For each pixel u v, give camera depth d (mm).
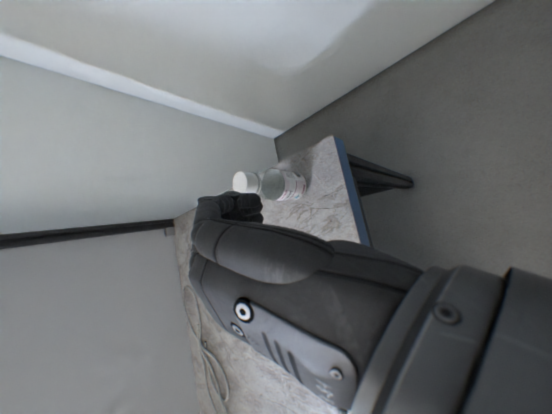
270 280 59
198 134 909
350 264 52
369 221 931
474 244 692
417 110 777
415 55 769
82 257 507
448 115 715
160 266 628
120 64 607
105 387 485
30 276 441
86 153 608
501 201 642
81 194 582
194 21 525
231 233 67
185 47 591
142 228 591
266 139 1264
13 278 425
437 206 755
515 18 597
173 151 808
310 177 277
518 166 613
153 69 645
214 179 924
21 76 541
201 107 874
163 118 805
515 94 607
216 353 513
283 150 1268
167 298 623
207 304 85
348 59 754
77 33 504
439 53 720
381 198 888
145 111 759
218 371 512
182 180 812
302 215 291
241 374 437
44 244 466
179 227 630
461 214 710
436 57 727
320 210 269
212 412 555
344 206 245
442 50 714
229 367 471
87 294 499
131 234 592
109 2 454
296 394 325
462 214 708
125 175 671
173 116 838
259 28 575
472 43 662
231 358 462
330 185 256
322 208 267
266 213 344
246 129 1136
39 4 435
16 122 518
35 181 522
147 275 598
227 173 985
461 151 698
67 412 436
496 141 640
